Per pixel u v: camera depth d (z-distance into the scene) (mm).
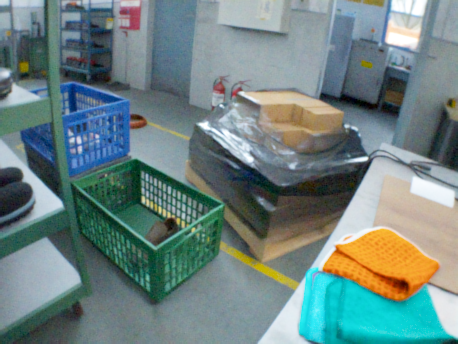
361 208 486
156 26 3733
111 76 4453
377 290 291
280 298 1203
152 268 1031
